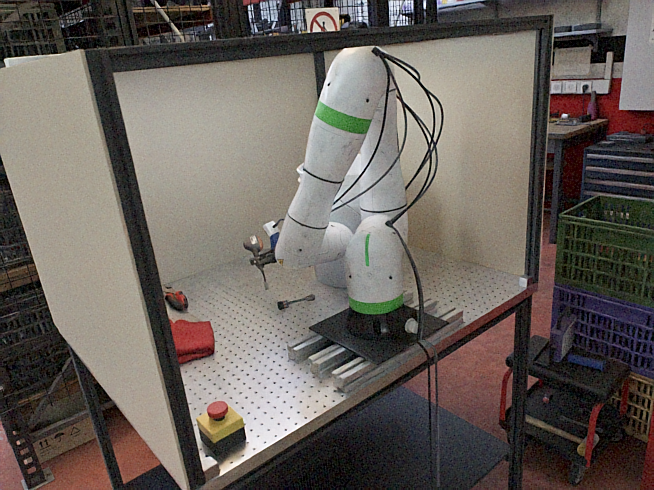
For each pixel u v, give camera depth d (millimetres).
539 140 1397
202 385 1226
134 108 1621
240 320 1514
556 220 4025
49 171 1004
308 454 1644
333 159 1136
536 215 1471
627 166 3697
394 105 1272
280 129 1975
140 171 1676
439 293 1552
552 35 1319
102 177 743
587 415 2097
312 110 2049
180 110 1714
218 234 1907
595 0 3964
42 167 1044
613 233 1937
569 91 4265
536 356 2006
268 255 1508
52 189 1033
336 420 1146
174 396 857
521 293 1513
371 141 1289
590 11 4013
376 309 1231
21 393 2146
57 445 2343
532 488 1934
